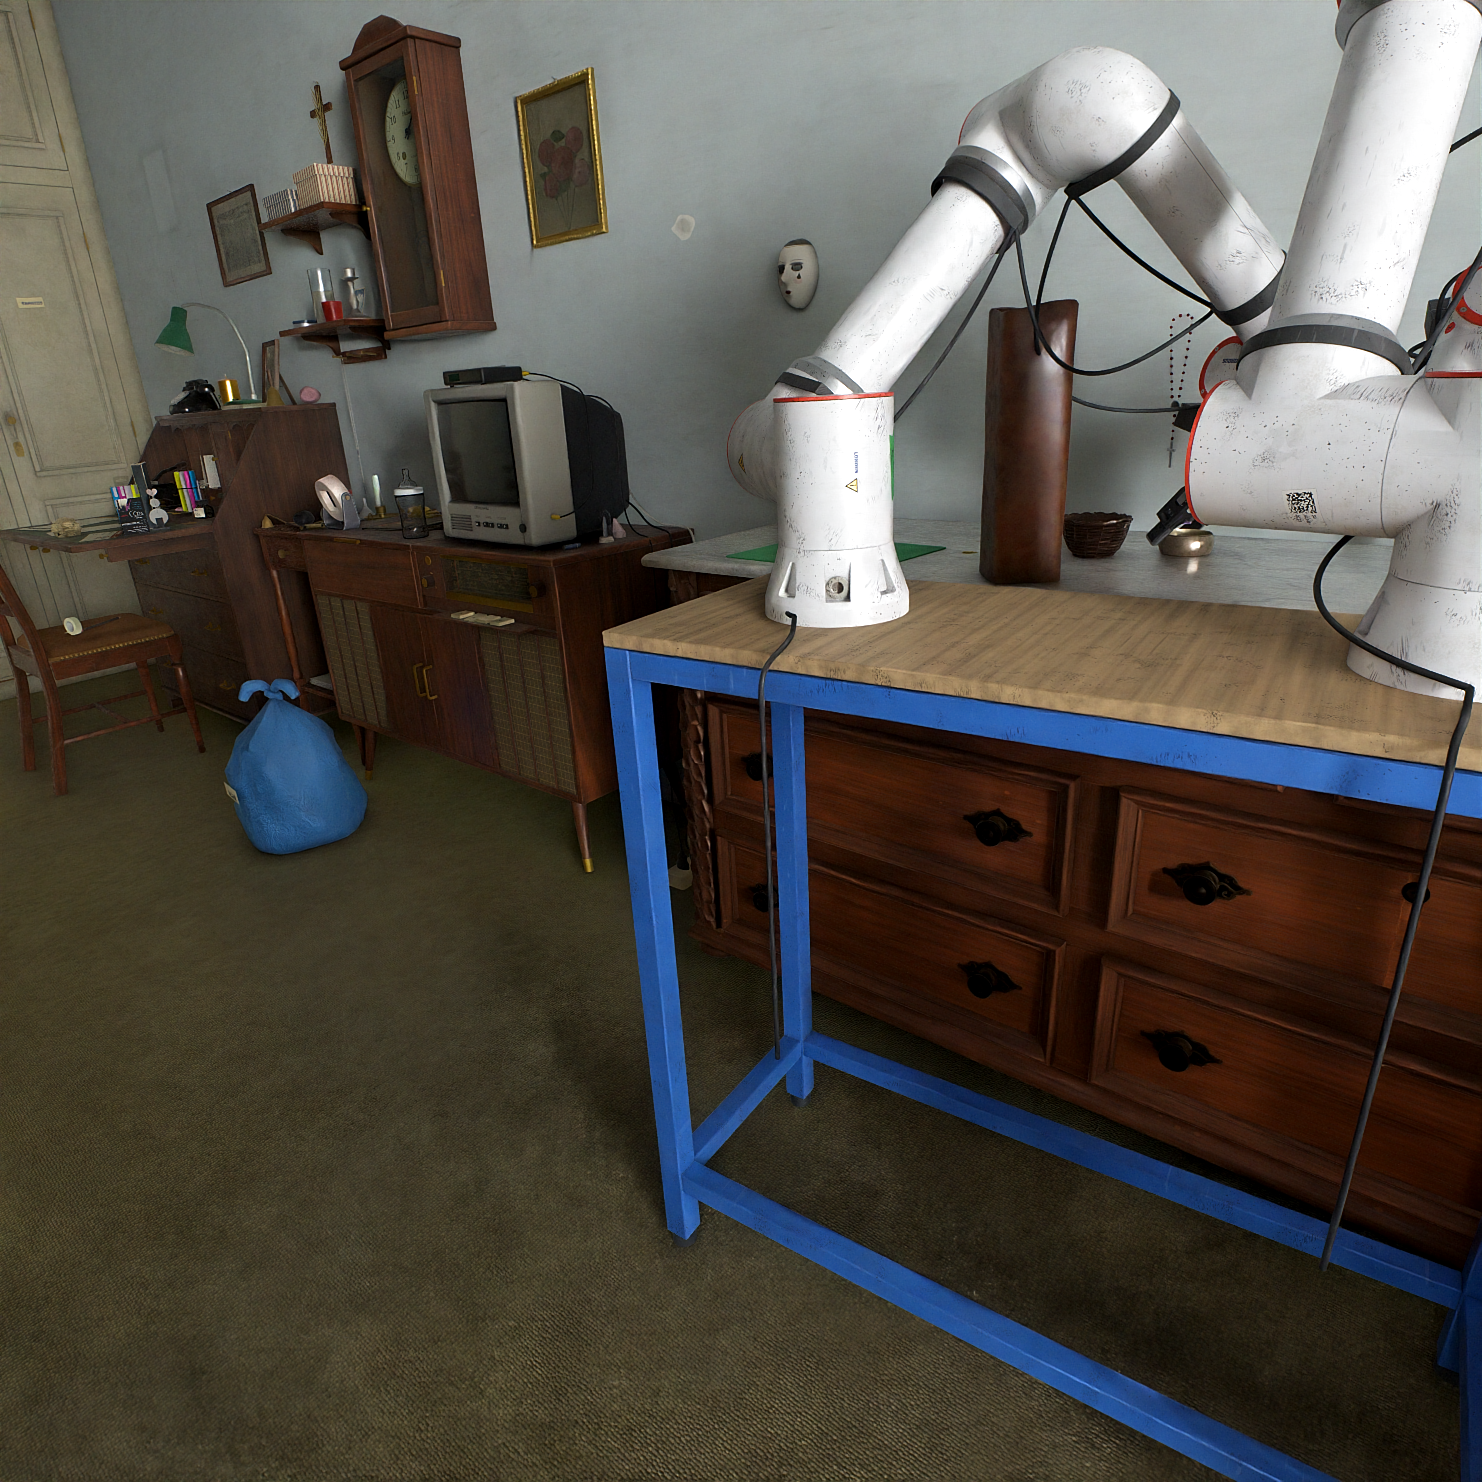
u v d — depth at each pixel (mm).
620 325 2168
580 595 1977
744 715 1589
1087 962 1313
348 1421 1035
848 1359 1076
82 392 3915
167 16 3036
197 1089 1572
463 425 2015
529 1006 1745
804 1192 1307
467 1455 995
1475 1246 950
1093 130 861
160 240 3556
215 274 3352
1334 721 601
